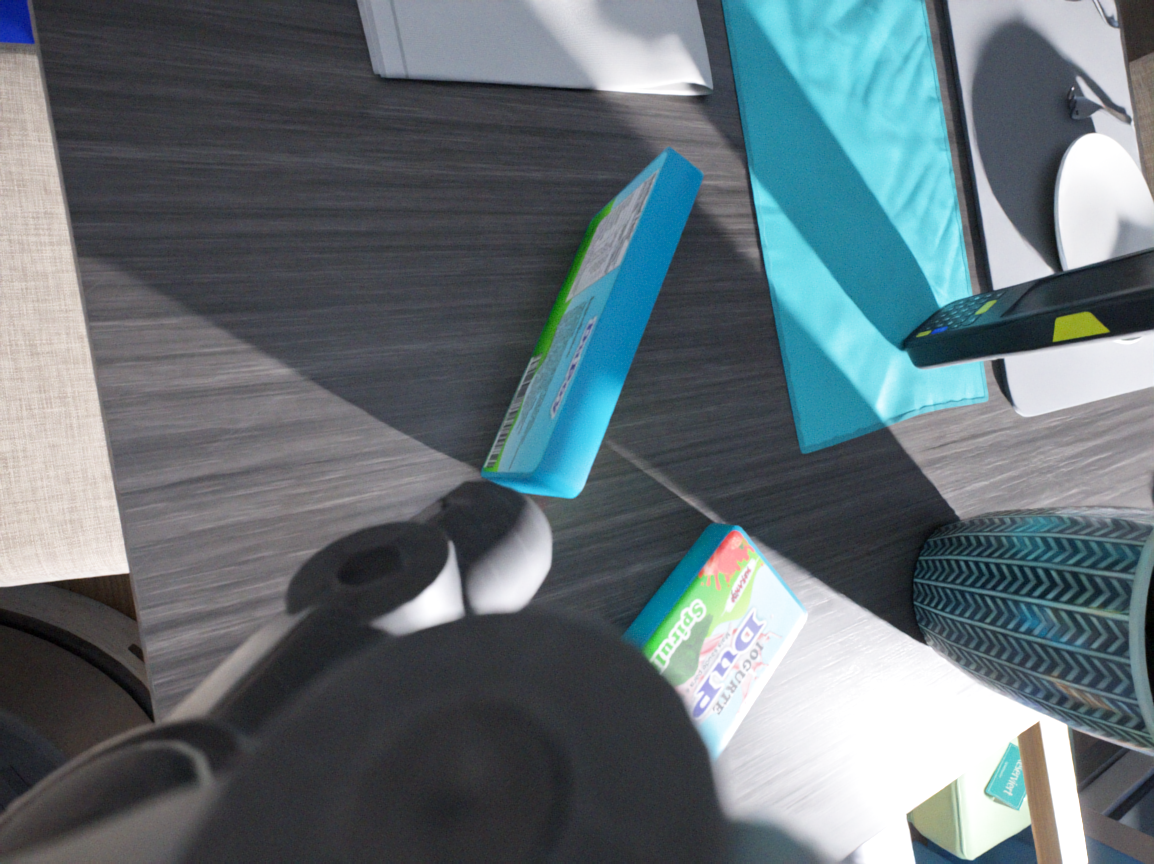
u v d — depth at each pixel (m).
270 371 0.226
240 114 0.227
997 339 0.335
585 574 0.279
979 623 0.326
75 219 0.202
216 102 0.224
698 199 0.326
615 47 0.299
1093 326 0.294
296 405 0.229
